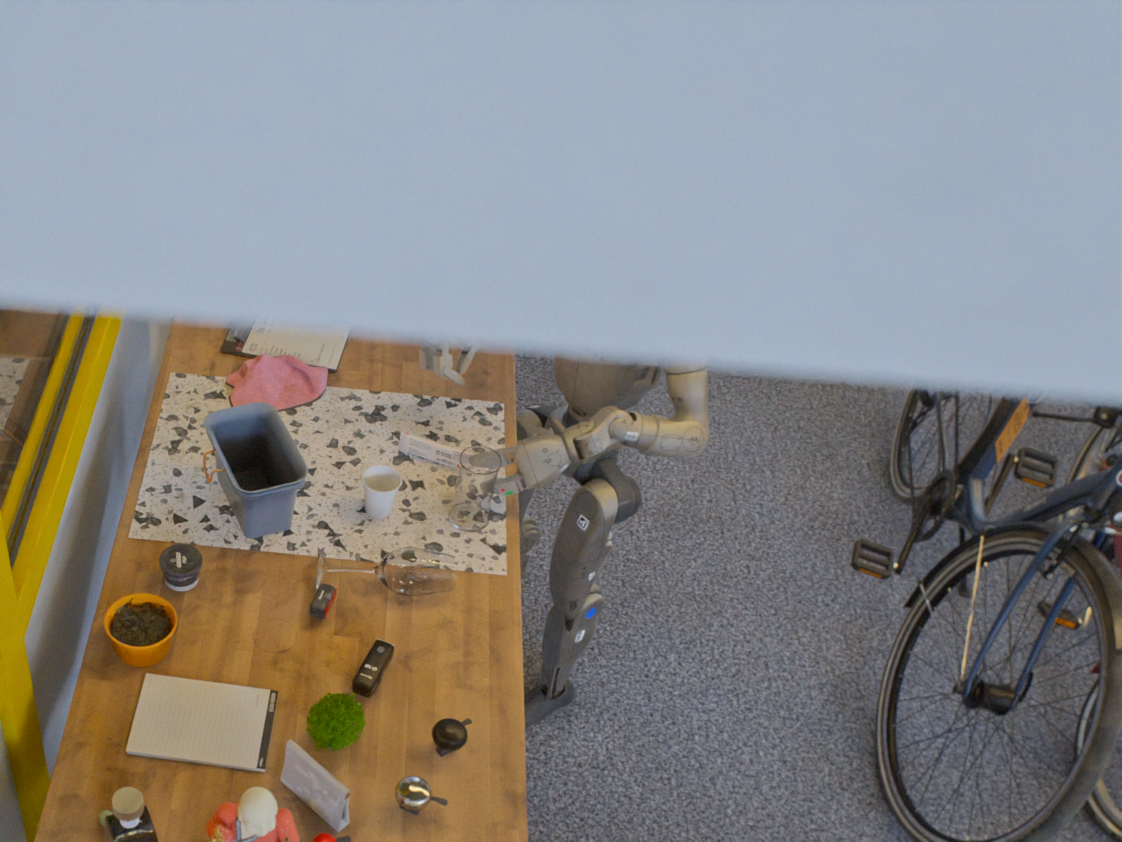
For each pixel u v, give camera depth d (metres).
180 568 2.093
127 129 0.258
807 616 3.181
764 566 3.291
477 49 0.238
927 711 2.993
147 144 0.260
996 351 0.273
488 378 2.510
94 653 2.031
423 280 0.277
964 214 0.251
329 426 2.403
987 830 2.781
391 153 0.255
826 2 0.224
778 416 3.688
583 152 0.250
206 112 0.253
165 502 2.259
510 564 2.179
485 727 1.952
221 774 1.885
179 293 0.287
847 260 0.261
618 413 2.137
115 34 0.244
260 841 1.669
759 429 3.648
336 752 1.915
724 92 0.238
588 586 2.617
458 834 1.826
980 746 2.929
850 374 0.282
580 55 0.236
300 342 2.567
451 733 1.875
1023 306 0.264
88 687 1.986
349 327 0.288
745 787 2.841
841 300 0.268
